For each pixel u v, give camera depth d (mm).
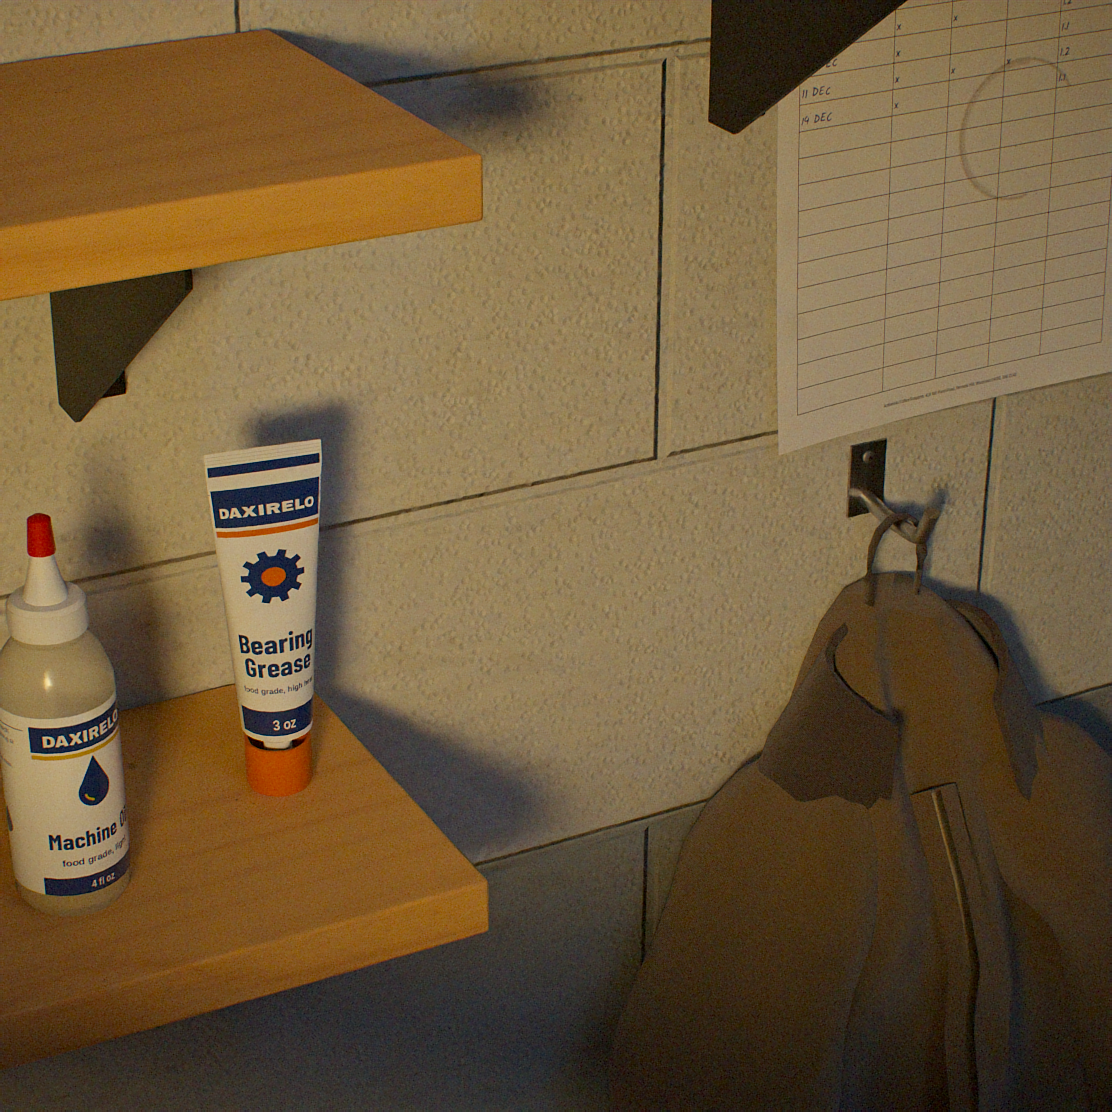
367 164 869
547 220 1143
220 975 966
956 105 1225
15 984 944
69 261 823
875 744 1254
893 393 1275
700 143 1166
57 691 990
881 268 1241
